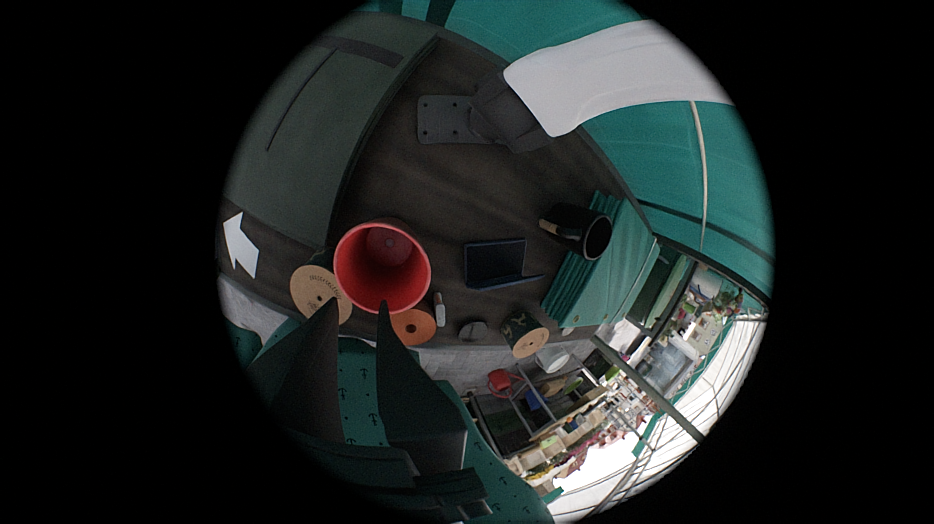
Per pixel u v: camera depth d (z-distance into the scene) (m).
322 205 0.157
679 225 1.065
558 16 0.228
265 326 0.583
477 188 0.272
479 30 0.389
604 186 0.383
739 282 0.245
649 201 1.170
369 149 0.188
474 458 0.190
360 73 0.112
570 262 0.400
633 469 0.832
